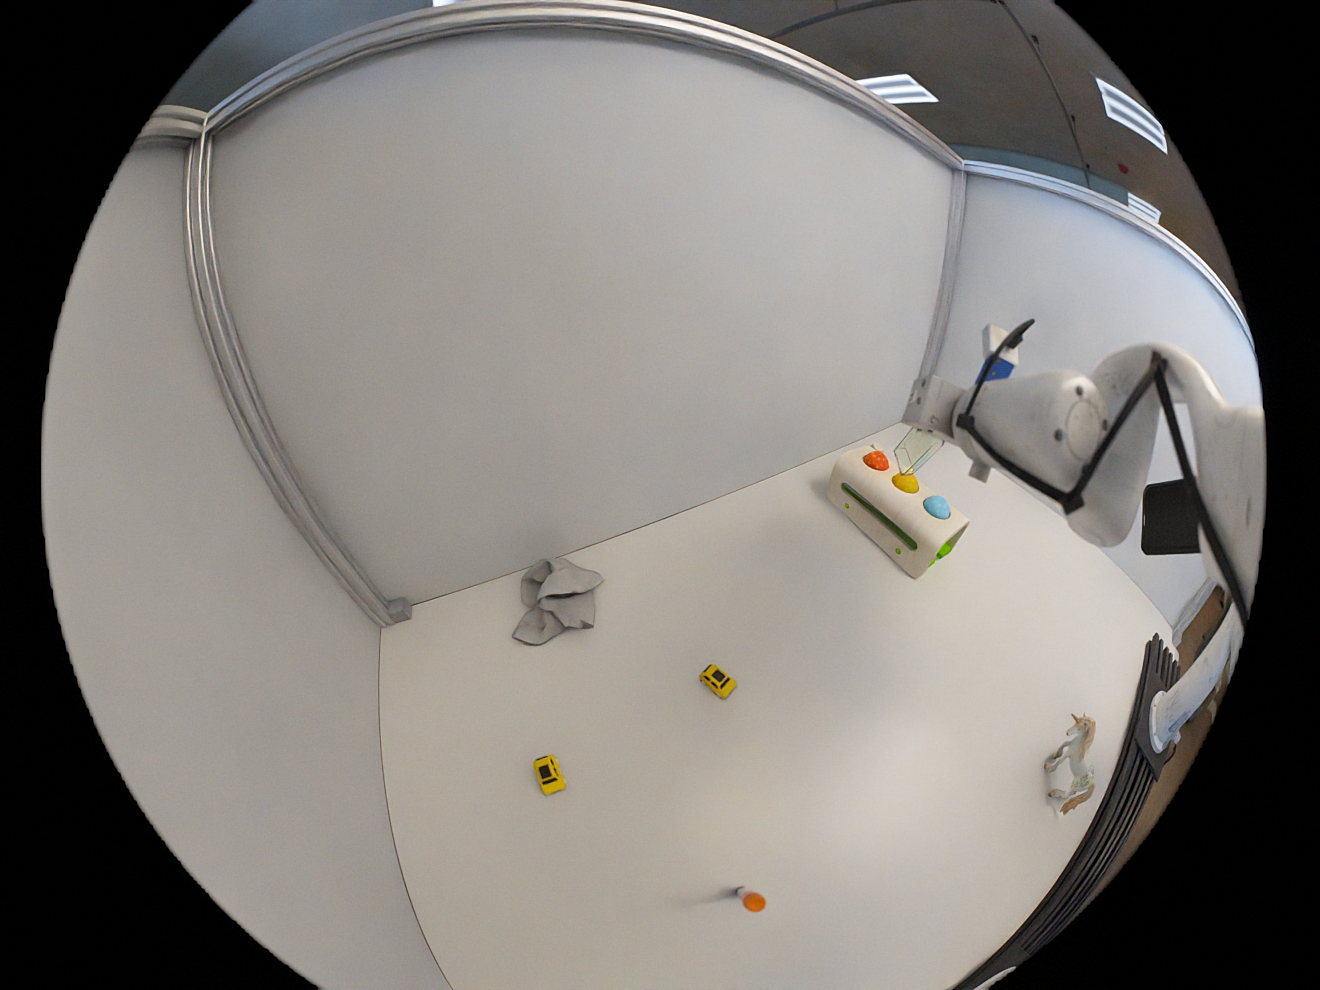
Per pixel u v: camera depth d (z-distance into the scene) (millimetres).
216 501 175
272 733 144
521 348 373
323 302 243
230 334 187
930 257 595
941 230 567
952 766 241
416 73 160
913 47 774
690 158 327
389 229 243
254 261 177
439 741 314
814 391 634
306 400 277
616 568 540
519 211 293
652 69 247
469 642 431
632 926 163
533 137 254
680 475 588
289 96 96
